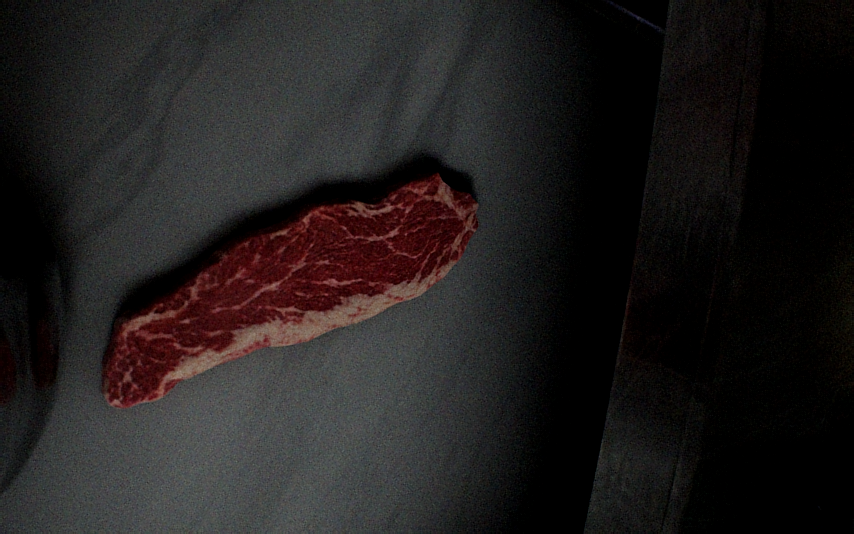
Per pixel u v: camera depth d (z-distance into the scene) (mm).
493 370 271
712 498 153
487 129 246
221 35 180
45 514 171
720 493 156
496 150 251
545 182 271
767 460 172
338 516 234
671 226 152
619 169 301
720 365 142
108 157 167
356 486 237
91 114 163
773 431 171
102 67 162
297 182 202
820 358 186
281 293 194
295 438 218
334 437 227
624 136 299
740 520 169
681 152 150
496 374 272
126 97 167
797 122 148
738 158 138
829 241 174
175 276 184
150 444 187
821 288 176
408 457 250
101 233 169
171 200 179
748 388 154
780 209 149
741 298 143
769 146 140
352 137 211
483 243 255
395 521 252
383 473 244
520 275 271
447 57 229
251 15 184
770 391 164
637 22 272
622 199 306
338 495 233
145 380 174
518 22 247
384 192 216
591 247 297
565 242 285
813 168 159
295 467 219
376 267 214
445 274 234
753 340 151
